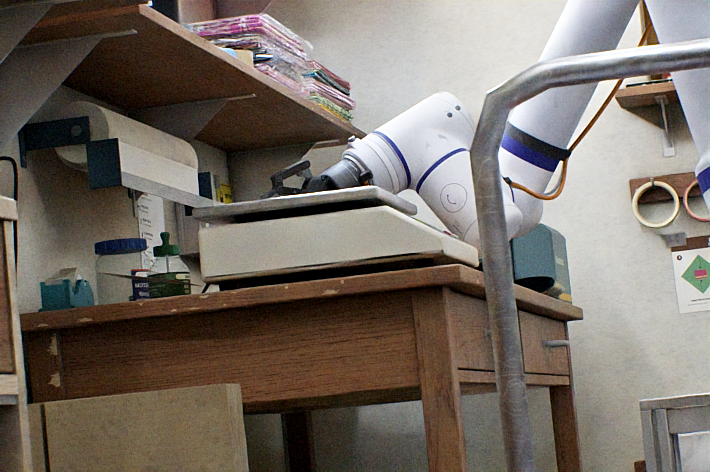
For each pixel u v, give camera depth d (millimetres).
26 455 1749
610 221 4287
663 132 4272
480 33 4371
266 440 4271
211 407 2080
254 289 2753
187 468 2082
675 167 4266
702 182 2933
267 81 3480
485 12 4372
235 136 4014
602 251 4287
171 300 2776
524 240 3985
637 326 4262
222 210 2783
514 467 1777
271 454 4297
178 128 3575
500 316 1773
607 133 4300
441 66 4384
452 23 4385
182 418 2085
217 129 3904
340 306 2765
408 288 2721
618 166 4291
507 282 1774
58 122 3078
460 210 3095
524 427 1777
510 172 3214
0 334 1728
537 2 4349
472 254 2936
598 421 4266
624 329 4267
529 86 1760
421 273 2706
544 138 3203
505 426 1779
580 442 4271
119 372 2825
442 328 2726
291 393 2772
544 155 3211
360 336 2757
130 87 3369
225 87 3457
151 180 3197
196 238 3806
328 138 4165
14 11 2689
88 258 3318
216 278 2785
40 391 2839
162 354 2814
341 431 4379
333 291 2729
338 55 4434
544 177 3229
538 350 3645
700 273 4239
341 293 2728
